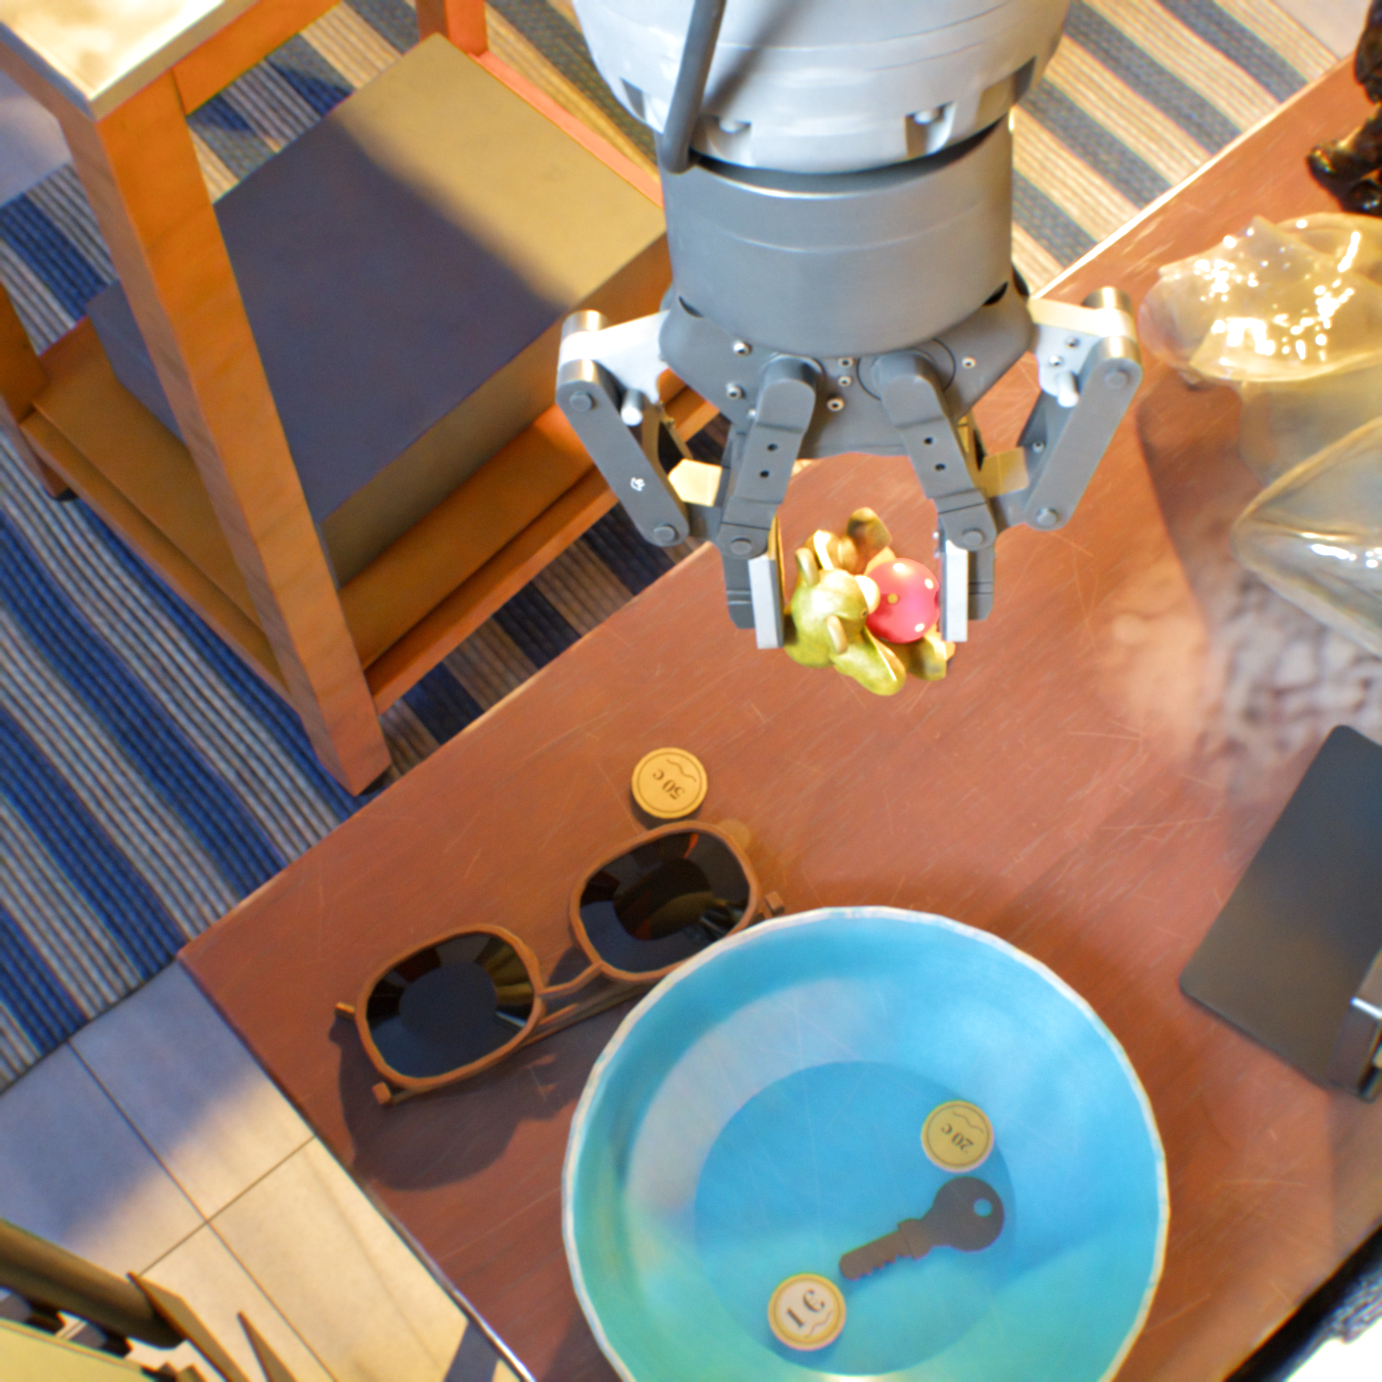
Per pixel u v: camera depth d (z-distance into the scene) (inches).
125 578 63.31
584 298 55.44
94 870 59.79
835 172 16.49
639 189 61.45
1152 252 31.11
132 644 62.50
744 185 16.56
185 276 35.95
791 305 17.33
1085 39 71.33
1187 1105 26.34
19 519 64.04
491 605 57.72
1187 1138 26.18
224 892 59.46
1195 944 27.13
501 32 71.15
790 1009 26.10
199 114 69.59
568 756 28.04
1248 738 28.21
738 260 17.21
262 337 54.89
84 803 60.61
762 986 25.88
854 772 27.99
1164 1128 26.23
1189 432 29.96
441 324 55.06
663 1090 25.59
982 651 28.66
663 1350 24.29
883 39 14.62
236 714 61.69
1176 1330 25.27
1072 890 27.40
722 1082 25.98
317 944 27.05
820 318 17.37
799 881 27.43
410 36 70.98
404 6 71.37
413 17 71.24
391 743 61.19
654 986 26.89
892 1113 26.10
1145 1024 26.73
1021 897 27.36
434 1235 25.67
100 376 58.99
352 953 27.01
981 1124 25.96
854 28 14.51
